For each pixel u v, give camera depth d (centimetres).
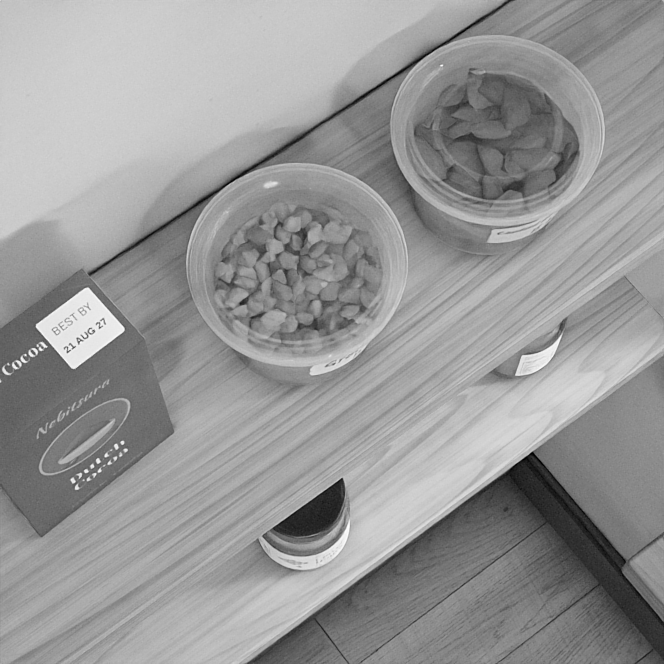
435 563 234.8
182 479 84.7
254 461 85.1
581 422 201.2
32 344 71.6
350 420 86.0
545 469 226.0
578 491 220.2
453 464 120.3
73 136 76.4
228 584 116.7
